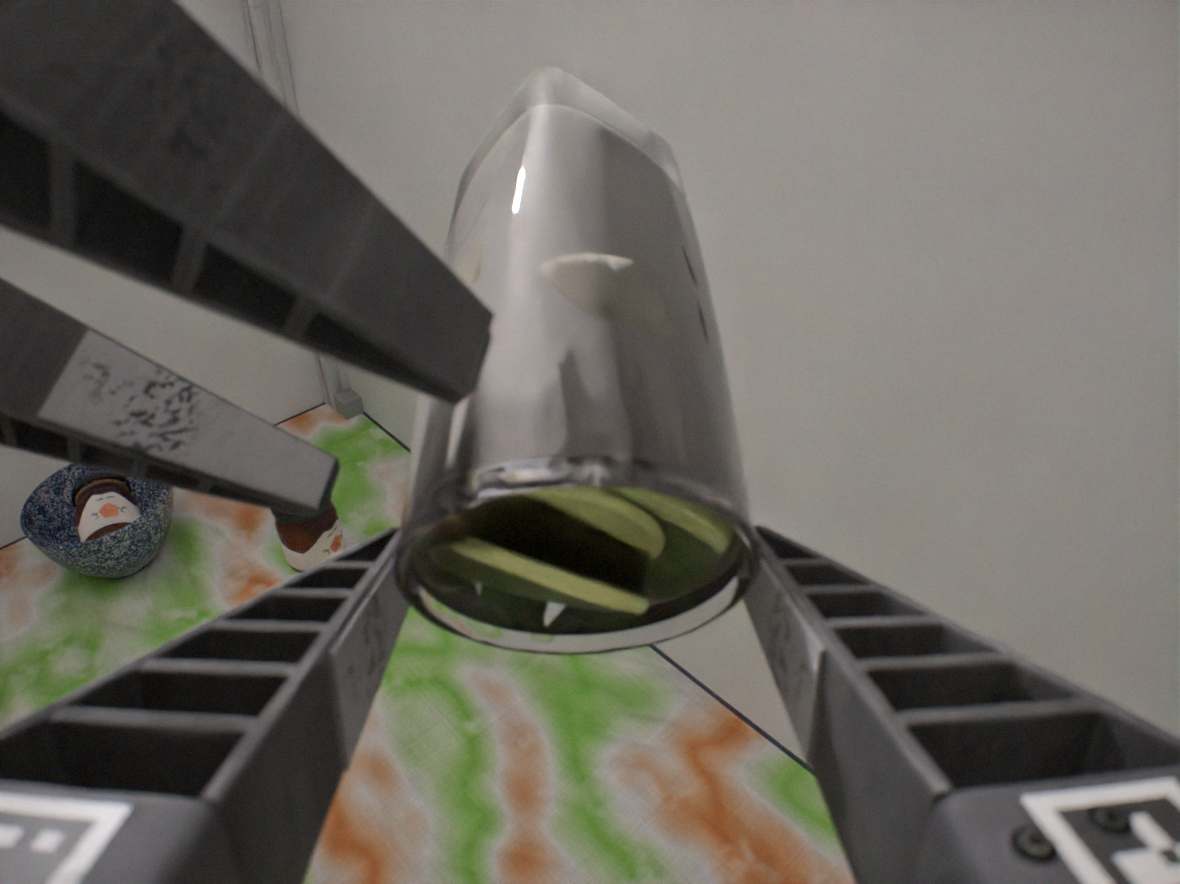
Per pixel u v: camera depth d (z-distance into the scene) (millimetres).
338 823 545
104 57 65
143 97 68
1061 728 86
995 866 62
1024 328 331
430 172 638
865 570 463
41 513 715
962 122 313
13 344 134
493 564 132
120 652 664
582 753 599
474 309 101
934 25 304
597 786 576
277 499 155
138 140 67
